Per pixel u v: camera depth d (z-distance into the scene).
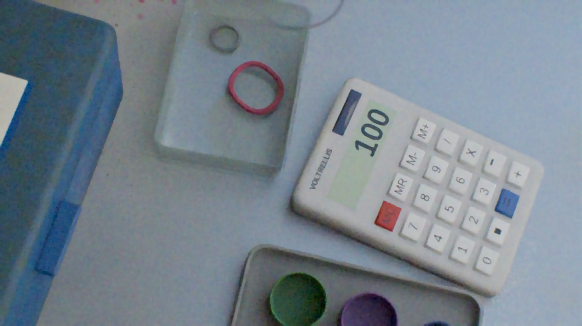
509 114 0.680
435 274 0.628
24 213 0.529
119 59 0.667
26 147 0.544
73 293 0.603
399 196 0.628
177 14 0.684
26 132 0.547
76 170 0.579
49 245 0.551
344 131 0.641
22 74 0.560
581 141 0.678
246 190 0.640
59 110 0.554
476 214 0.632
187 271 0.615
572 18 0.716
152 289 0.609
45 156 0.543
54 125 0.550
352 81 0.656
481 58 0.695
